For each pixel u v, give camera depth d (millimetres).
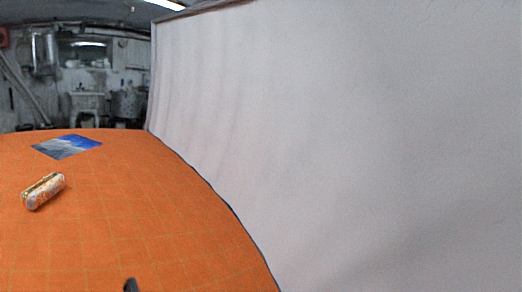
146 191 505
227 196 432
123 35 2288
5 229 425
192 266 301
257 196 295
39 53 2600
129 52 2514
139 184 535
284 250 184
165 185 525
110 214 442
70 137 887
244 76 231
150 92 818
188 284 273
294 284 131
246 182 342
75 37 2469
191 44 394
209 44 303
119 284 299
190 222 394
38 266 343
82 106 2771
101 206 467
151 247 353
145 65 2653
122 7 1348
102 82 2974
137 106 2638
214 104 415
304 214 130
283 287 164
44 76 2663
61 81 2973
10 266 346
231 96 321
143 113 2921
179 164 635
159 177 563
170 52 553
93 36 2361
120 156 694
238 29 156
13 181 590
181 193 488
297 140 128
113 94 2711
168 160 663
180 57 494
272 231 237
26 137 935
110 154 711
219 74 334
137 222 413
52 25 2215
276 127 186
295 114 113
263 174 266
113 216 435
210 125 467
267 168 247
